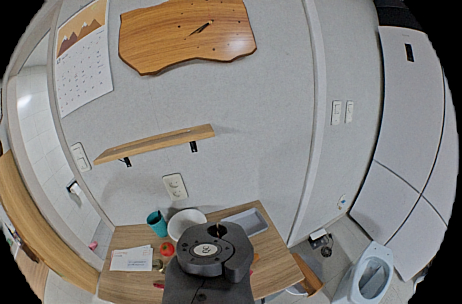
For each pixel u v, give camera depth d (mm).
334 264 749
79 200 1177
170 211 582
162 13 249
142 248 453
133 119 397
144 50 289
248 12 321
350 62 456
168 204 563
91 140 378
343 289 450
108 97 343
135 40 267
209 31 306
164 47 300
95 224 1346
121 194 495
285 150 576
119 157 338
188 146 479
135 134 418
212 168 535
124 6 215
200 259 78
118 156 336
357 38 393
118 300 221
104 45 259
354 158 765
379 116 687
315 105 509
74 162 382
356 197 1102
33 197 320
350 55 438
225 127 480
